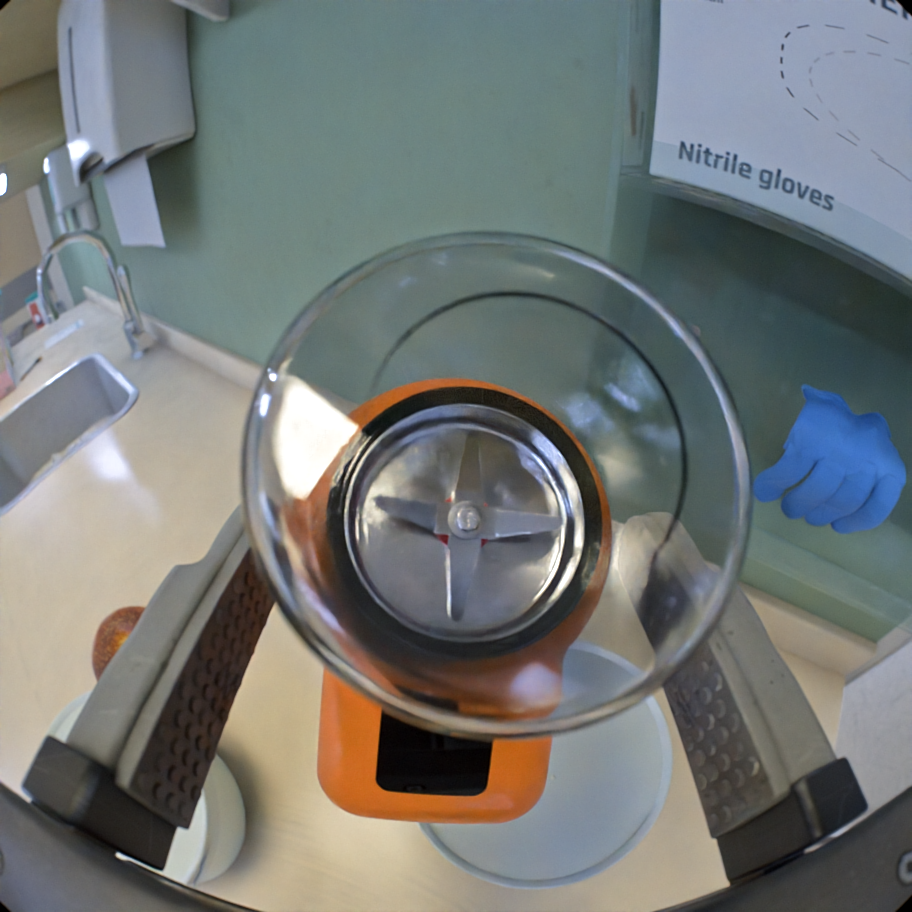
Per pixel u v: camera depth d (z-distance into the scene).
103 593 0.332
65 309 1.177
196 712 0.052
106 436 0.519
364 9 0.176
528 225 0.237
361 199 0.291
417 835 0.210
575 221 0.219
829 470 0.132
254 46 0.229
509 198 0.232
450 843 0.158
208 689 0.056
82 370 0.736
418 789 0.078
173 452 0.490
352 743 0.080
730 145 0.101
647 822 0.156
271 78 0.248
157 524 0.403
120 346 0.751
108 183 0.402
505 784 0.080
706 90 0.092
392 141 0.244
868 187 0.075
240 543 0.079
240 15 0.208
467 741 0.083
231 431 0.518
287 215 0.344
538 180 0.214
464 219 0.258
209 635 0.060
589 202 0.207
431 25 0.171
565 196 0.212
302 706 0.279
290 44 0.217
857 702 0.846
